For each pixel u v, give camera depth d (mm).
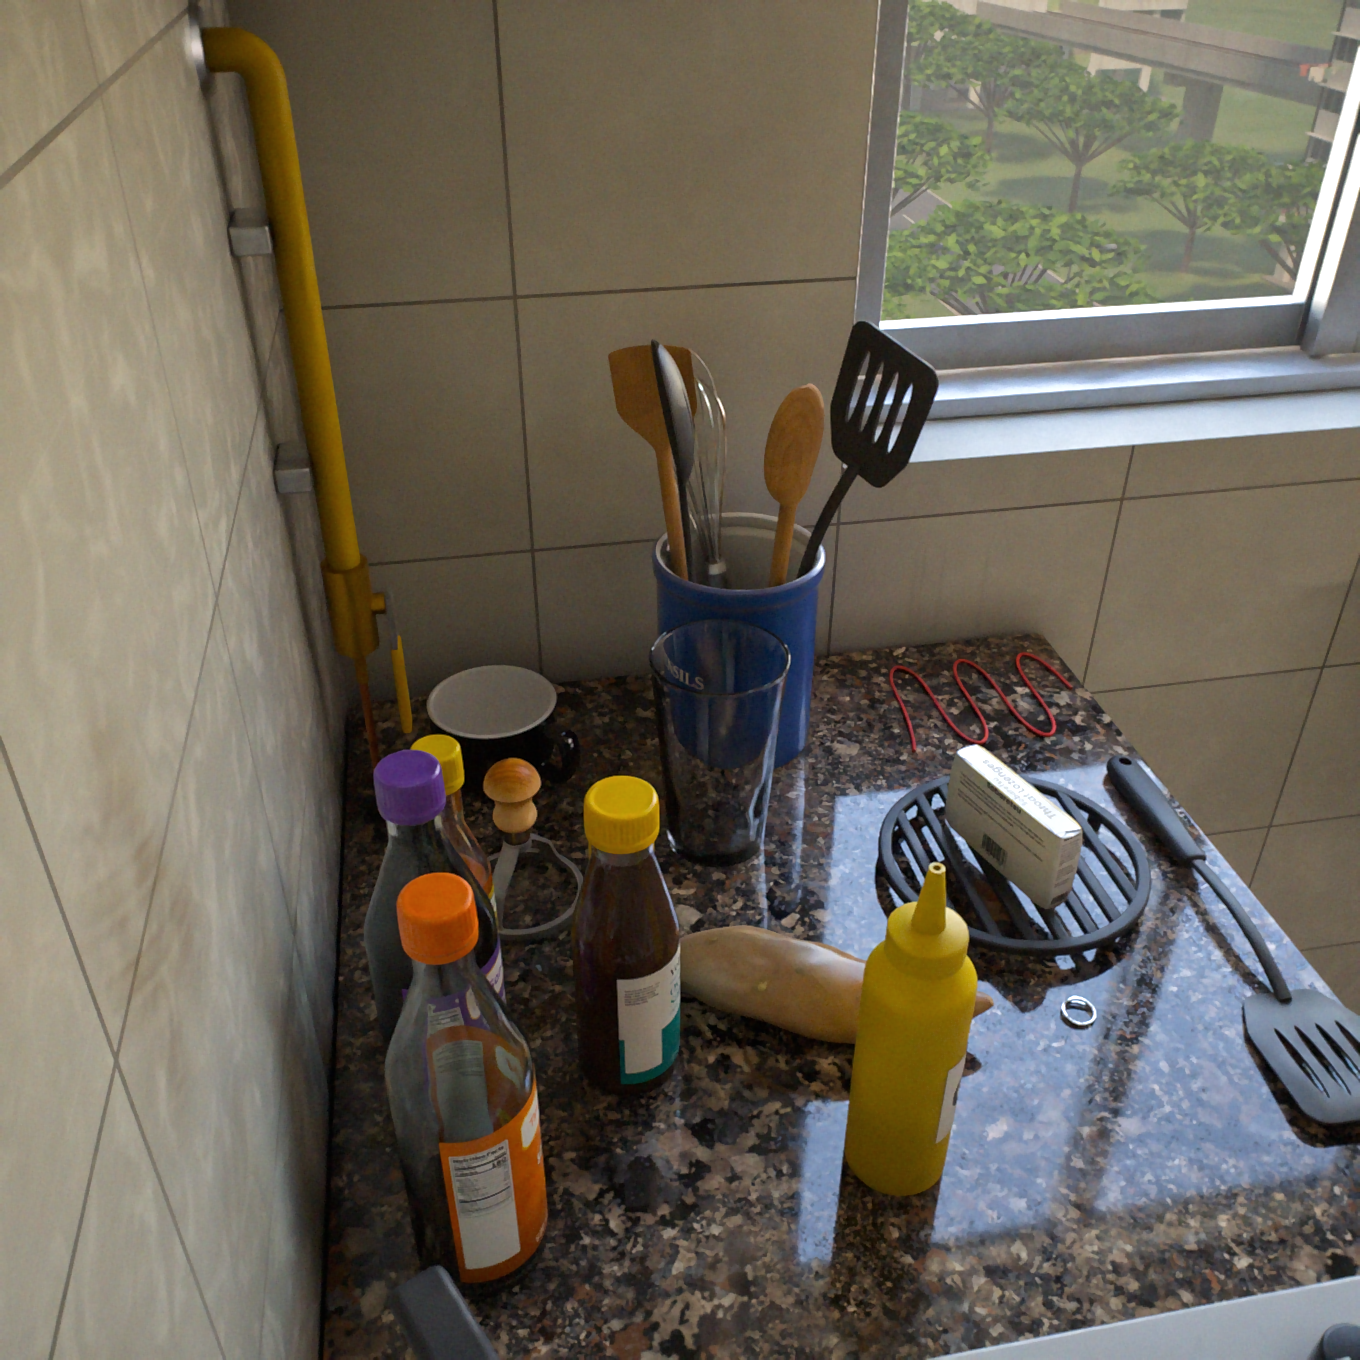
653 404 882
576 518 1002
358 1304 620
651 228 891
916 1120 631
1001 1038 756
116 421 413
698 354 947
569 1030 761
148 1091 370
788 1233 652
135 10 508
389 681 1051
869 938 824
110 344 415
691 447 810
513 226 873
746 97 855
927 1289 627
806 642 928
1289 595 1179
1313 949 1477
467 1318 474
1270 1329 604
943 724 1021
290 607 774
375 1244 647
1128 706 1218
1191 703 1231
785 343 955
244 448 663
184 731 463
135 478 430
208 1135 436
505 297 898
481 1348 465
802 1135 700
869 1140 652
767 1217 659
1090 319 1144
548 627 1051
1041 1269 635
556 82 829
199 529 527
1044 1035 758
